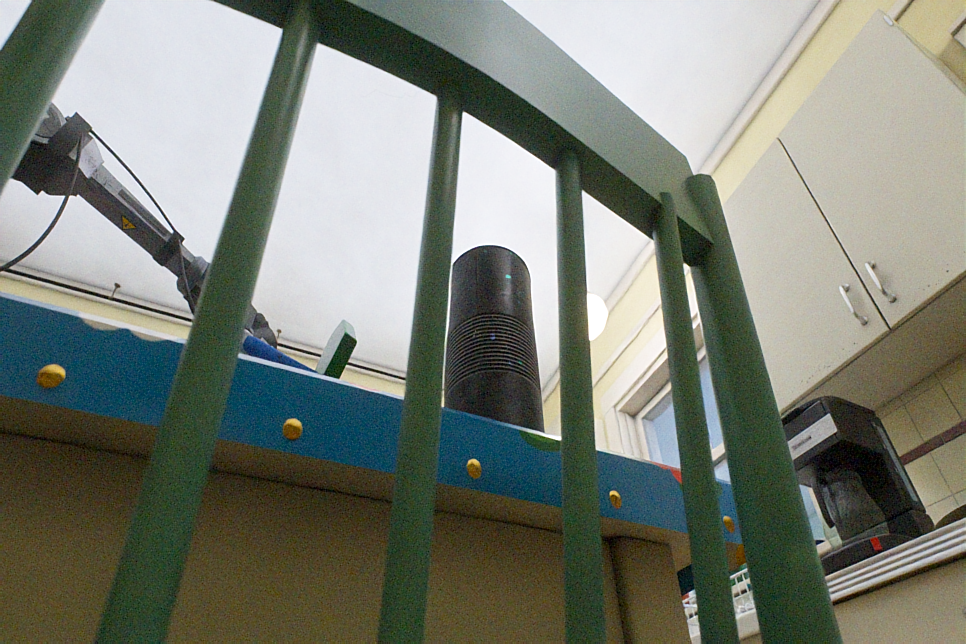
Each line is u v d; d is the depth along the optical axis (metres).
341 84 2.237
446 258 0.176
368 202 2.670
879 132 1.445
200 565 0.264
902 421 1.524
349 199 2.653
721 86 2.304
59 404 0.216
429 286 0.168
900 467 1.194
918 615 0.952
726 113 2.396
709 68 2.246
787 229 1.686
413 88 2.261
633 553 0.379
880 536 1.048
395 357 3.577
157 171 2.500
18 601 0.226
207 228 2.749
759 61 2.232
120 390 0.230
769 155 1.816
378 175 2.560
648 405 2.898
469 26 0.225
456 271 0.498
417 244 2.878
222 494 0.285
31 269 2.896
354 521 0.311
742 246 1.862
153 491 0.112
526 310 0.473
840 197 1.524
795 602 0.196
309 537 0.294
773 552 0.207
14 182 2.514
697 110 2.380
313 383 0.274
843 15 1.978
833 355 1.458
